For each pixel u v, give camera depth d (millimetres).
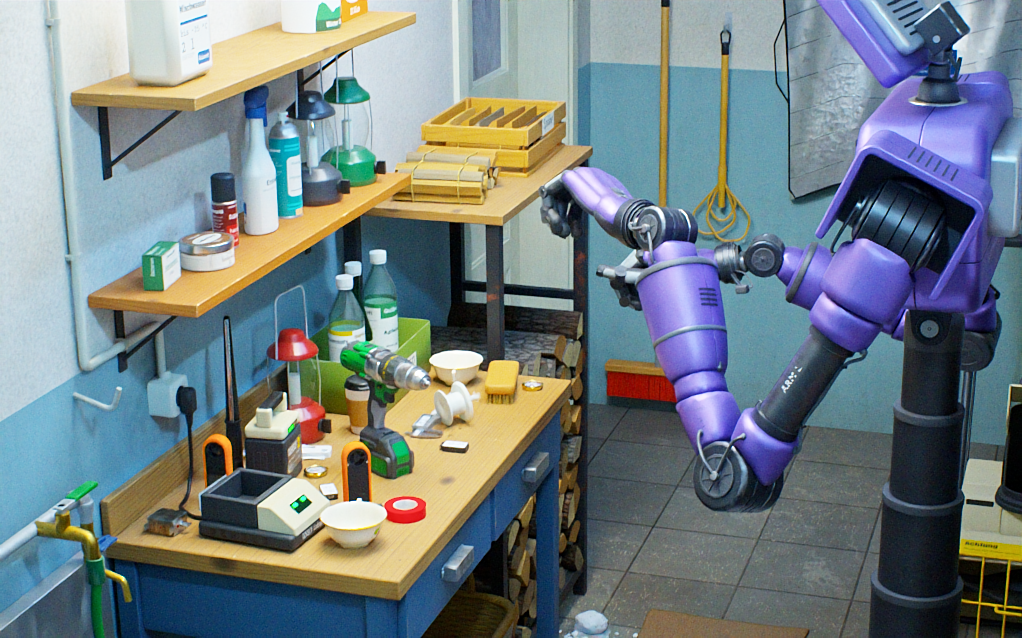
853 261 2732
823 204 5481
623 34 5517
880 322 2749
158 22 2703
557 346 4145
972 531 4309
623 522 5008
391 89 3994
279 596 2873
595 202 3181
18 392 2654
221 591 2906
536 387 3583
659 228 3055
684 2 5428
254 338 3425
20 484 2680
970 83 3183
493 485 3198
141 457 3035
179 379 3051
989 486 4475
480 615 3786
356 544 2868
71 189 2715
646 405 5863
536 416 3452
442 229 4397
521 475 3391
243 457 3248
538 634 3795
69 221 2729
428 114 4234
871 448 5517
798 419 2852
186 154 3098
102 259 2857
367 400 3335
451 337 4201
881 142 2703
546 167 4032
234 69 2886
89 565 2629
